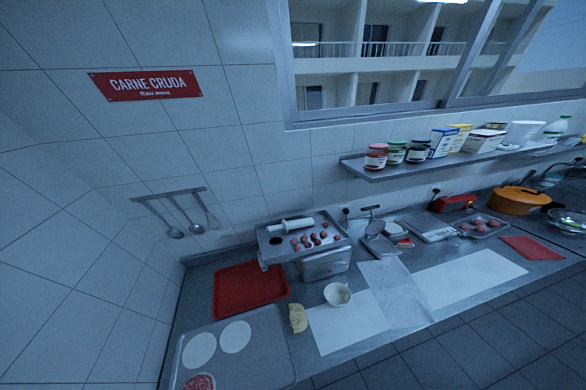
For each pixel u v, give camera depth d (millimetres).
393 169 725
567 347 1186
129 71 459
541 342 1216
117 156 578
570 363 1118
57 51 408
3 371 322
